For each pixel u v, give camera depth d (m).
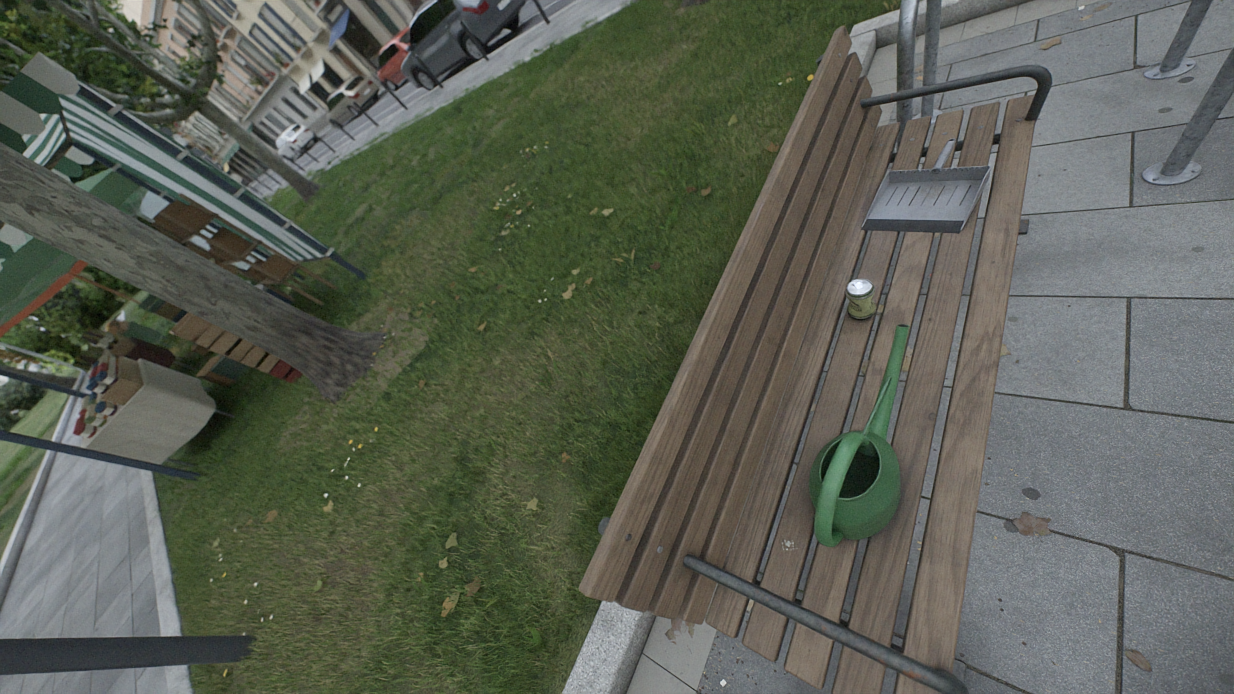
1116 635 0.883
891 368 0.794
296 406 3.547
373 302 4.087
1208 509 0.913
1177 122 1.383
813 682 0.748
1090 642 0.895
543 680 1.321
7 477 10.081
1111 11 1.756
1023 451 1.121
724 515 0.880
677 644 1.277
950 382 1.299
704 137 2.631
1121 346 1.139
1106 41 1.689
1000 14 2.075
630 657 1.263
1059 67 1.733
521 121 4.970
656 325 1.881
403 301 3.683
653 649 1.302
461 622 1.571
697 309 1.842
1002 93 1.806
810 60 2.518
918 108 2.006
